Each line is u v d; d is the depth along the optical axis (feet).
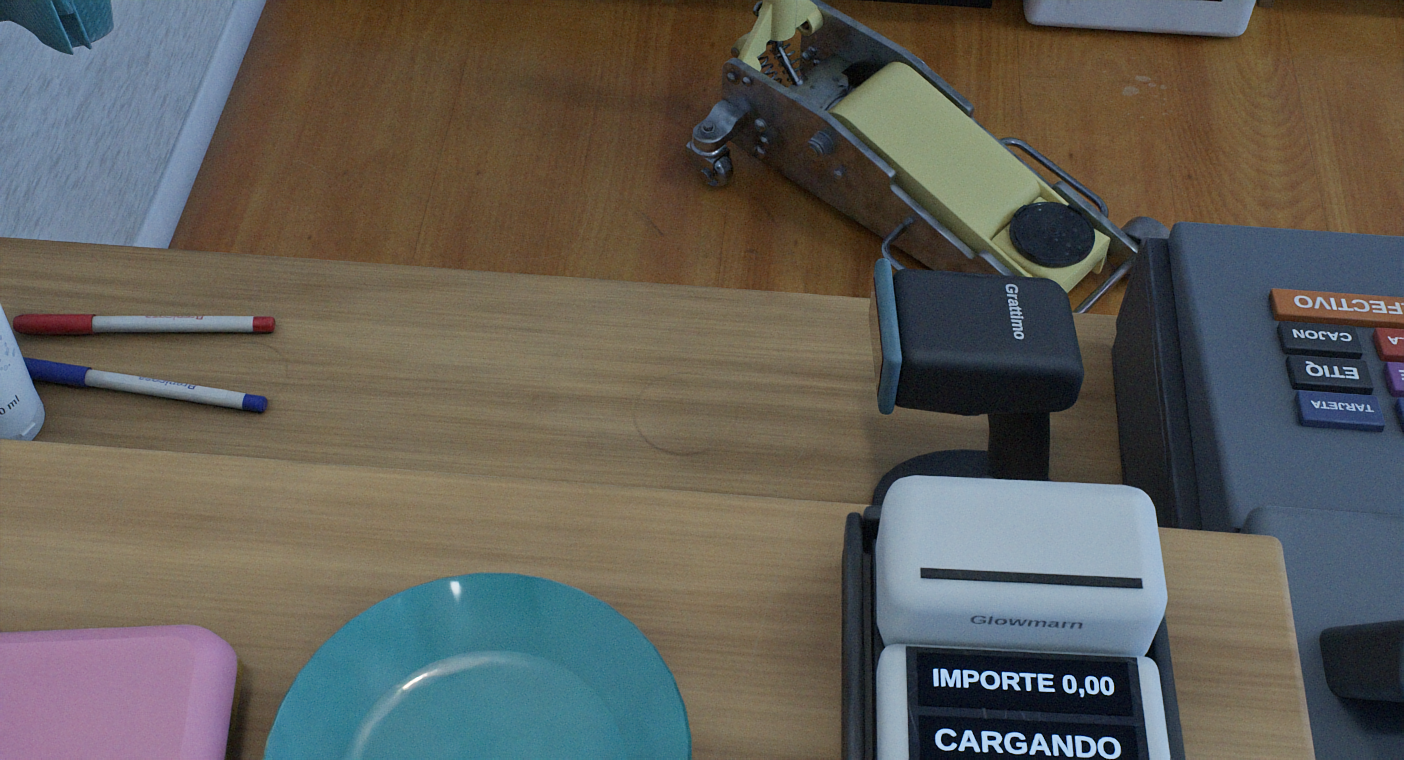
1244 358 2.624
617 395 3.128
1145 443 2.828
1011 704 1.450
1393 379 2.571
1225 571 1.703
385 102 7.208
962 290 2.582
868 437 3.072
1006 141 6.768
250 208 6.798
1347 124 7.173
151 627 1.551
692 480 3.007
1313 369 2.583
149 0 6.355
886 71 6.614
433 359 3.180
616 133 7.098
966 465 2.984
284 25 7.525
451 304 3.268
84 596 1.673
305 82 7.285
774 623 1.660
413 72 7.332
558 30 7.520
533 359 3.182
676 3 7.648
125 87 6.190
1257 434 2.499
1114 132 7.129
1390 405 2.552
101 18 4.826
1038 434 2.733
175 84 6.678
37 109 5.493
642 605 1.672
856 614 1.569
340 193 6.857
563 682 1.598
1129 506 1.499
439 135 7.080
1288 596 1.689
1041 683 1.463
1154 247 2.923
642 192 6.876
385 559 1.703
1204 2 7.292
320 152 7.008
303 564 1.699
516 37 7.487
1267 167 7.002
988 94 7.274
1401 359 2.619
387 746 1.555
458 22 7.549
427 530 1.726
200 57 6.931
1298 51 7.474
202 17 6.921
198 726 1.483
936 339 2.511
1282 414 2.532
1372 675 1.960
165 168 6.614
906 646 1.487
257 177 6.911
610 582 1.688
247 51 7.411
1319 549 2.246
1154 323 2.826
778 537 1.724
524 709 1.580
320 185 6.885
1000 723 1.438
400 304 3.267
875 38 6.716
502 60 7.388
